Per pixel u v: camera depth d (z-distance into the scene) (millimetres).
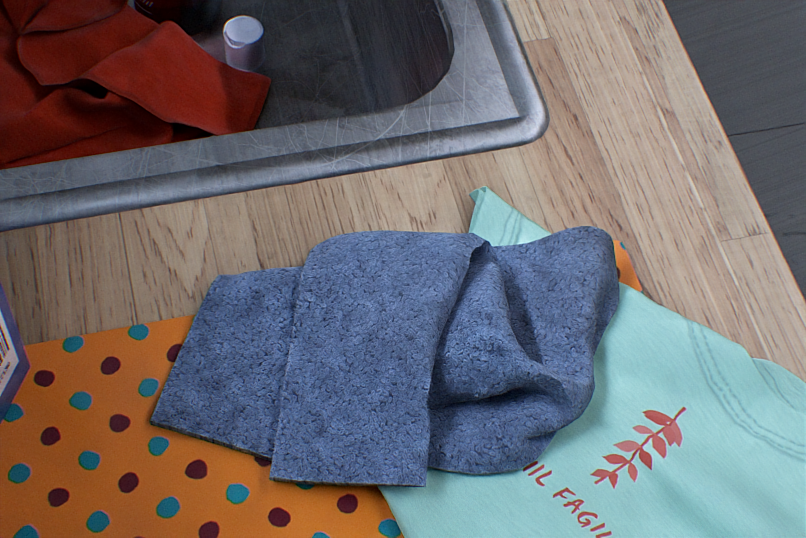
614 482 620
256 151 720
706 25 2054
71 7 974
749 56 2024
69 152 928
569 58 772
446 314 629
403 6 861
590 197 718
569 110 751
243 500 613
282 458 616
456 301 640
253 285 660
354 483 606
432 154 725
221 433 626
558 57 772
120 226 692
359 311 640
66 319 661
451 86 753
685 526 614
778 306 687
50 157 925
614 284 665
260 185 709
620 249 700
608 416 638
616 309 665
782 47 2037
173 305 668
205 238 691
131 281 674
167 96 932
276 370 641
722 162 736
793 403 653
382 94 948
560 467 624
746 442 641
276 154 720
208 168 712
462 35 774
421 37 830
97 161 711
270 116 957
